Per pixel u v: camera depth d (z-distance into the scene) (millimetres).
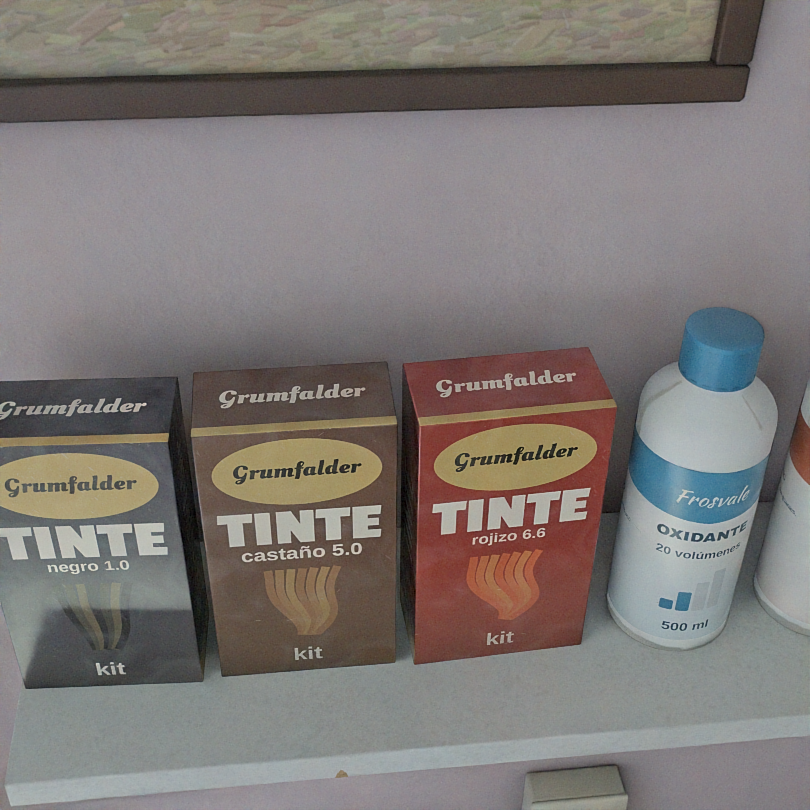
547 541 604
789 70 573
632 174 599
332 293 623
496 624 637
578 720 621
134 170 568
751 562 709
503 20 534
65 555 573
